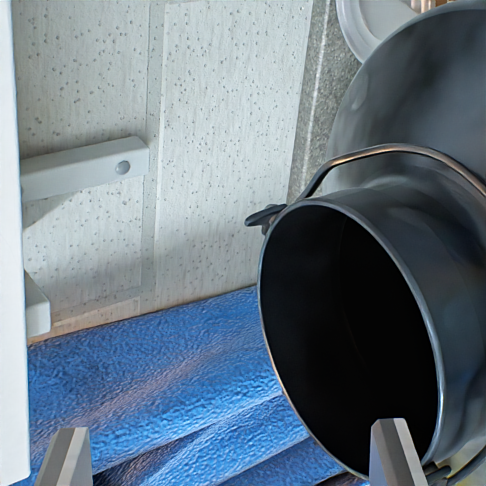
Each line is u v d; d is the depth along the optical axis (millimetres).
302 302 369
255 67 679
